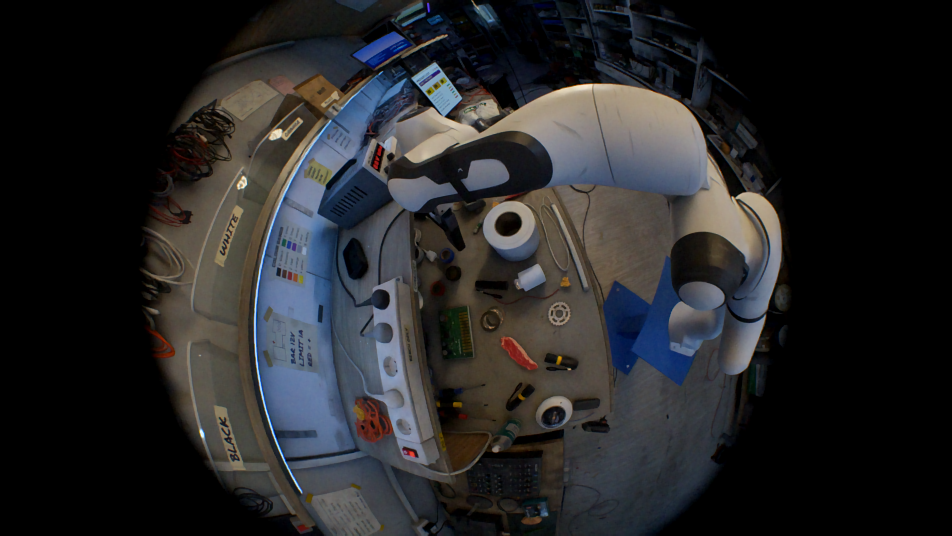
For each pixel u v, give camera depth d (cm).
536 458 35.5
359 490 21.4
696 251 6.9
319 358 43.0
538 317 56.3
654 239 99.5
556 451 37.1
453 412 55.4
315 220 55.9
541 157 13.6
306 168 52.1
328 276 57.3
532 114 12.5
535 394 48.9
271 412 17.4
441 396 58.1
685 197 8.3
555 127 11.9
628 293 102.5
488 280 66.7
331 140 65.6
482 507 31.7
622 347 94.0
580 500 42.4
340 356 46.5
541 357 52.1
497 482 35.4
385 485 31.1
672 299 35.8
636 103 5.8
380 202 52.3
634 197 114.2
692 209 7.4
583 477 59.4
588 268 53.3
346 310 49.6
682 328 26.2
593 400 37.8
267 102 21.7
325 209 47.5
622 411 75.3
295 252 45.7
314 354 41.9
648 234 103.1
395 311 35.1
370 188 46.5
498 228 61.8
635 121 6.7
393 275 44.1
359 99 88.3
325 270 56.6
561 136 12.1
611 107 7.7
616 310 104.2
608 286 112.5
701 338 16.5
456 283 71.6
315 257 53.6
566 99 10.3
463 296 69.0
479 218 75.2
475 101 106.5
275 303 34.6
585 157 12.3
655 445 37.5
